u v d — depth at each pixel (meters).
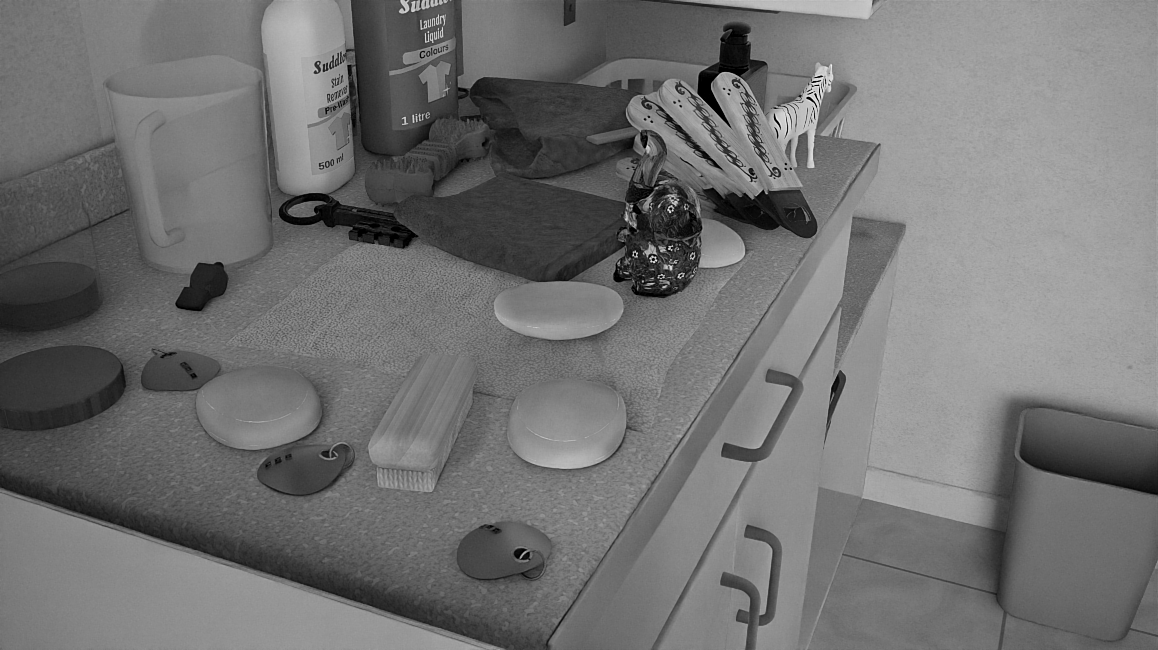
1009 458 2.056
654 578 0.760
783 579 1.296
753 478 1.011
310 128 1.015
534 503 0.629
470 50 1.582
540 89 1.218
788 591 1.352
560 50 1.860
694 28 1.962
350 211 0.971
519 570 0.567
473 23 1.576
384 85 1.119
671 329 0.817
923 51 1.829
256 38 1.164
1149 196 1.784
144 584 0.486
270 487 0.635
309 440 0.682
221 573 0.493
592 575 0.577
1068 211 1.841
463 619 0.549
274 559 0.586
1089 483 1.723
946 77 1.831
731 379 0.772
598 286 0.823
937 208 1.923
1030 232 1.879
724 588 0.984
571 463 0.651
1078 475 1.932
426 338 0.801
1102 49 1.726
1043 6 1.734
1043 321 1.930
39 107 0.933
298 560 0.583
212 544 0.601
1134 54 1.712
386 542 0.596
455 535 0.602
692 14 1.953
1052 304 1.912
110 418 0.701
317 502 0.627
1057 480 1.746
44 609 0.471
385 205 1.032
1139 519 1.722
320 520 0.612
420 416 0.643
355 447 0.676
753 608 0.961
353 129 1.207
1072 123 1.785
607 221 0.957
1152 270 1.827
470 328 0.816
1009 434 2.037
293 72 0.992
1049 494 1.763
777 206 0.975
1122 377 1.916
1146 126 1.745
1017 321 1.948
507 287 0.878
